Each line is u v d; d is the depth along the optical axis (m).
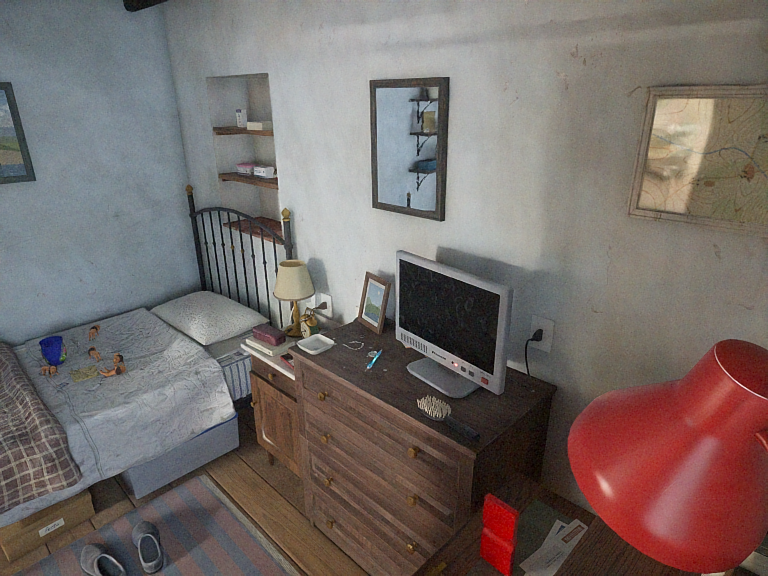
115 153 2.726
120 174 2.772
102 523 2.162
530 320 1.573
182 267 3.171
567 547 1.145
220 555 2.000
